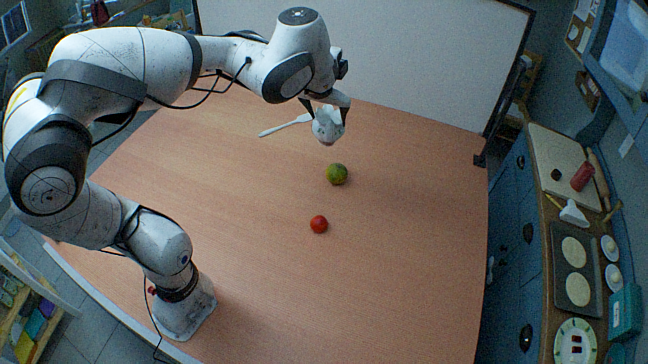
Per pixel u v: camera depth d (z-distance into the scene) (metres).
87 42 0.229
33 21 3.182
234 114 1.352
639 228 0.644
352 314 0.772
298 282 0.833
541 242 0.820
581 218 0.807
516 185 1.218
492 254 1.281
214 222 0.961
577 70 1.341
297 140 1.231
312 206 1.012
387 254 0.895
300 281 0.835
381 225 0.965
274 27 1.307
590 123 1.030
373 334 0.733
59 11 3.544
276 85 0.469
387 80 1.305
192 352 0.682
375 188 1.068
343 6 1.118
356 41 1.220
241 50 0.488
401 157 1.177
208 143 1.218
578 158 1.049
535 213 0.951
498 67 1.035
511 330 0.821
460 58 1.085
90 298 1.427
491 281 1.157
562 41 1.566
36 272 1.265
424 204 1.023
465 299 0.789
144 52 0.278
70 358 1.151
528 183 1.086
